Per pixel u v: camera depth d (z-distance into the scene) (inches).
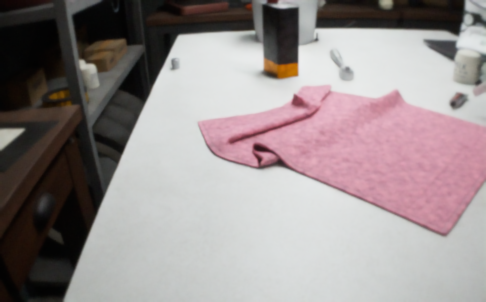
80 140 47.65
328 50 52.31
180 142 29.42
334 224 20.32
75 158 39.80
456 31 150.90
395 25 85.53
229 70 45.19
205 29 84.73
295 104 33.18
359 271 17.23
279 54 40.40
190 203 22.54
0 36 55.79
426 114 32.07
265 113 32.78
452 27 86.26
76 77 43.85
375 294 15.95
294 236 19.67
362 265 17.55
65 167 36.93
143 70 86.31
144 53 83.19
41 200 30.47
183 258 18.57
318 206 21.78
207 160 26.86
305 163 25.63
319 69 44.48
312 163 25.61
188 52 53.87
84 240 42.50
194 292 16.64
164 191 23.72
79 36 72.36
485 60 44.87
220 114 33.79
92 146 48.29
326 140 27.74
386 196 21.96
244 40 59.05
